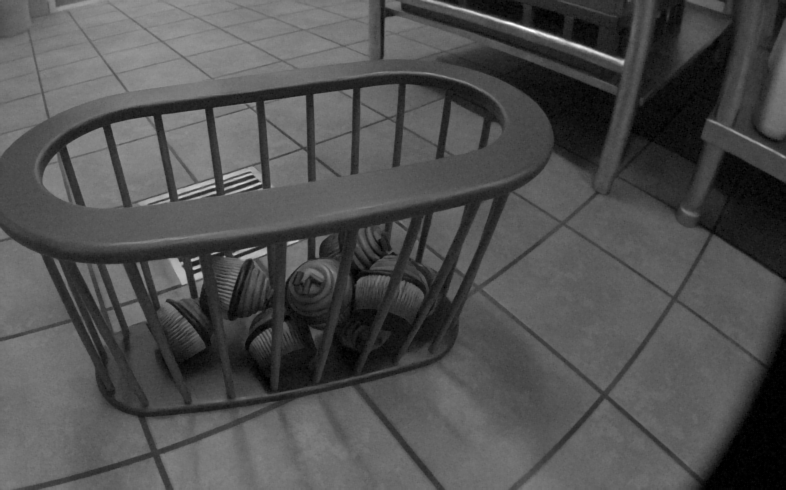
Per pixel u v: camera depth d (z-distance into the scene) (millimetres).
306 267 388
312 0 1779
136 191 759
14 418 399
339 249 417
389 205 240
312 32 1404
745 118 350
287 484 315
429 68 397
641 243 436
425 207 238
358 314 368
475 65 1037
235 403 392
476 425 319
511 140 272
